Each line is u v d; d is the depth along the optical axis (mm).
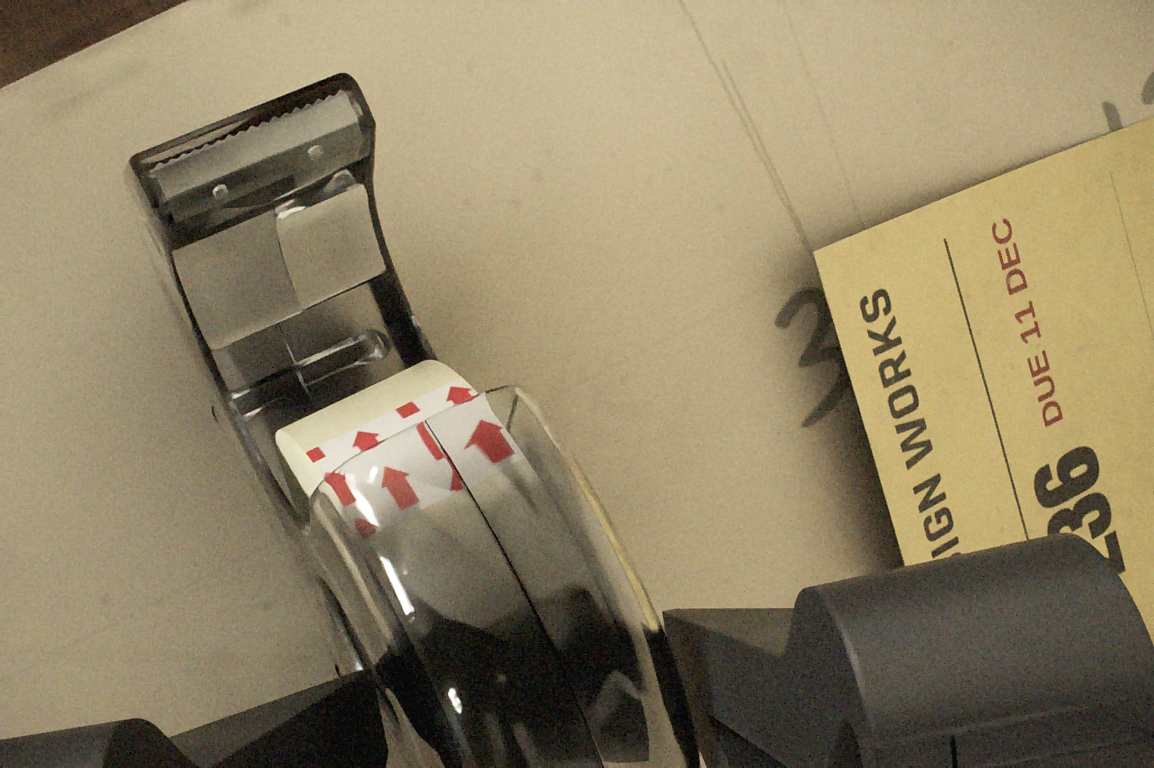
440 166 211
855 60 234
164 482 199
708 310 227
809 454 235
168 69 197
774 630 132
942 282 237
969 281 240
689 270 226
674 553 227
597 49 218
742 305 229
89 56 194
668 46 223
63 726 196
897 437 231
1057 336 249
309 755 140
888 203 238
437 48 210
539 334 217
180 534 200
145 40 196
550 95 216
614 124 220
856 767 109
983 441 241
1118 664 95
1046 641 96
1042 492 247
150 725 105
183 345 199
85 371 195
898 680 95
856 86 235
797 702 112
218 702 203
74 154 193
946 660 95
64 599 195
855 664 96
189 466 200
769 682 121
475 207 213
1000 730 93
